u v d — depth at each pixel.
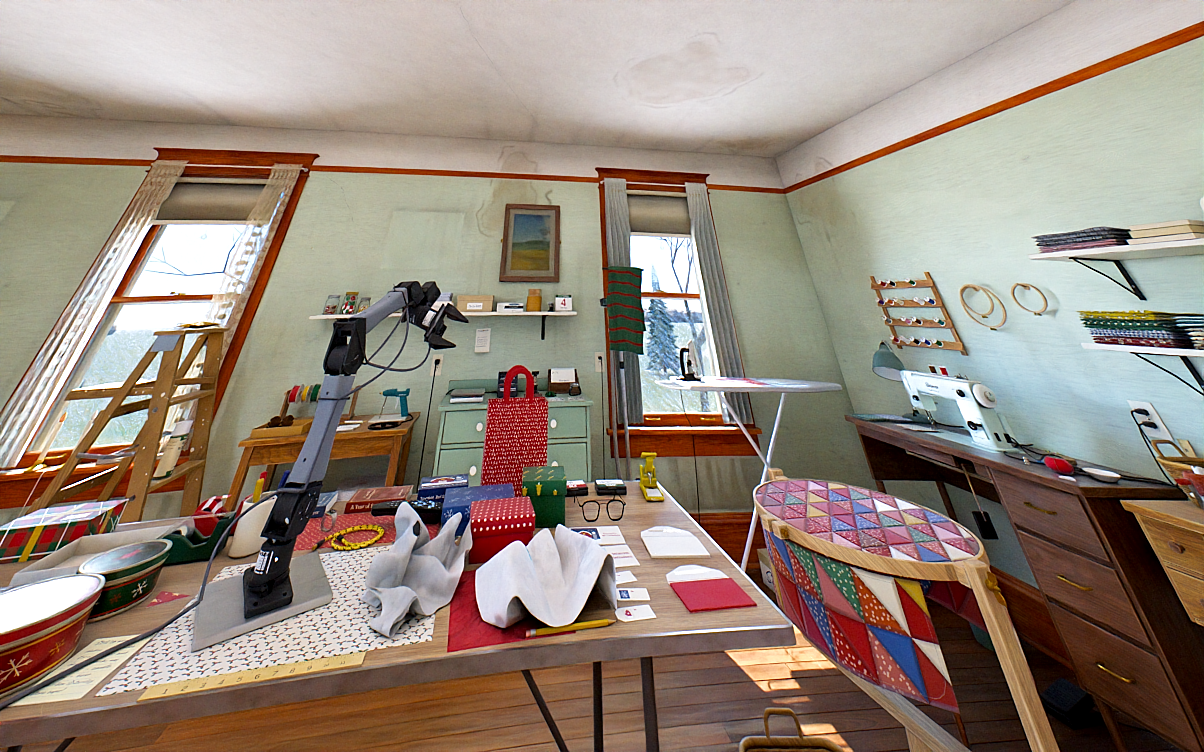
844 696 1.704
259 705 0.681
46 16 2.172
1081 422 1.915
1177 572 1.378
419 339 2.793
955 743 0.883
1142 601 1.439
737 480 2.692
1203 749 1.305
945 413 2.429
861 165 3.028
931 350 2.509
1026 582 2.081
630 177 3.598
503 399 1.479
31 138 3.100
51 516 1.167
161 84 2.766
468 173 3.399
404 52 2.408
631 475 2.481
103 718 0.659
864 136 3.021
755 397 2.930
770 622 0.817
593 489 1.375
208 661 0.742
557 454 2.279
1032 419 2.071
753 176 3.821
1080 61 1.981
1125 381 1.800
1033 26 2.153
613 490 1.339
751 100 2.919
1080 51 1.984
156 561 0.927
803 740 1.272
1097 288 1.883
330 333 2.745
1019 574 2.106
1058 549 1.614
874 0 2.002
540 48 2.359
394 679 0.708
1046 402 2.025
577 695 1.670
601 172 3.576
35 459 2.354
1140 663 1.424
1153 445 1.569
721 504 2.623
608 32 2.221
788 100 2.915
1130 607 1.447
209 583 0.925
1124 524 1.536
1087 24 1.972
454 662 0.725
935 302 2.473
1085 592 1.546
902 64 2.499
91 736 1.581
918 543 0.968
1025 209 2.126
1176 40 1.723
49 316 2.620
